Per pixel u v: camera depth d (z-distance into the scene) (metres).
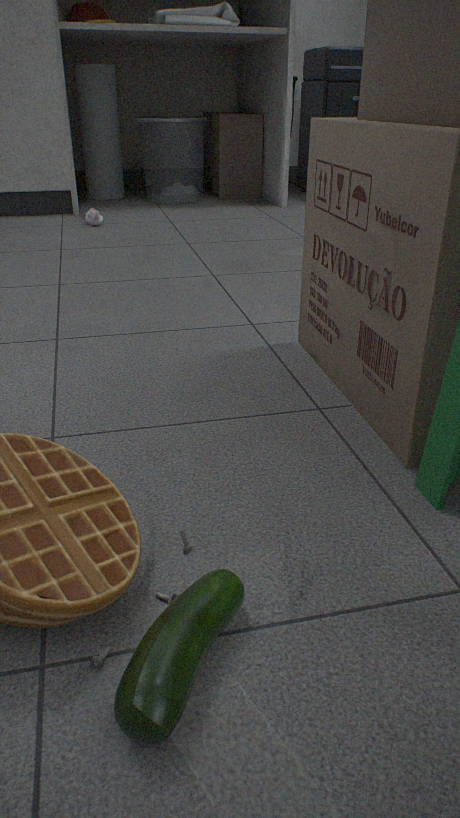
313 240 0.908
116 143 2.338
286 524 0.593
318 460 0.696
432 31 0.642
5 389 0.860
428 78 0.658
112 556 0.491
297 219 2.024
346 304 0.809
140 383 0.879
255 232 1.833
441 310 0.600
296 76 2.636
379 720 0.408
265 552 0.557
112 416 0.789
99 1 2.387
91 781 0.371
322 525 0.592
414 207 0.611
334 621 0.484
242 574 0.531
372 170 0.696
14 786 0.368
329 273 0.858
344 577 0.528
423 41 0.658
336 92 2.238
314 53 2.274
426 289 0.602
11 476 0.490
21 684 0.432
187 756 0.385
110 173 2.358
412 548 0.562
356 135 0.728
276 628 0.478
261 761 0.383
